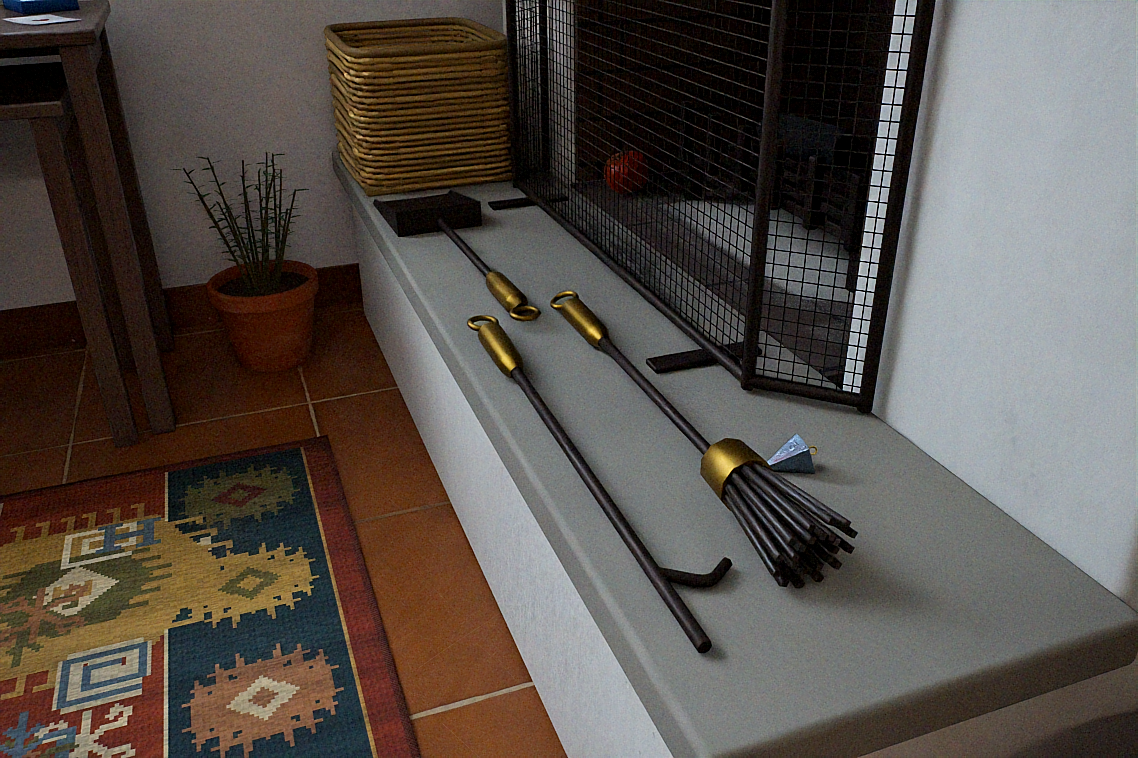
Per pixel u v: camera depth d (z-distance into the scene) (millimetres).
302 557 1110
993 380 667
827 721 510
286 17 1550
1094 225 567
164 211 1612
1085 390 594
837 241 1150
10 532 1160
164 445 1343
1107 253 562
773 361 886
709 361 879
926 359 729
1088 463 601
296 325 1516
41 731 886
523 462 741
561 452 750
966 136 652
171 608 1034
